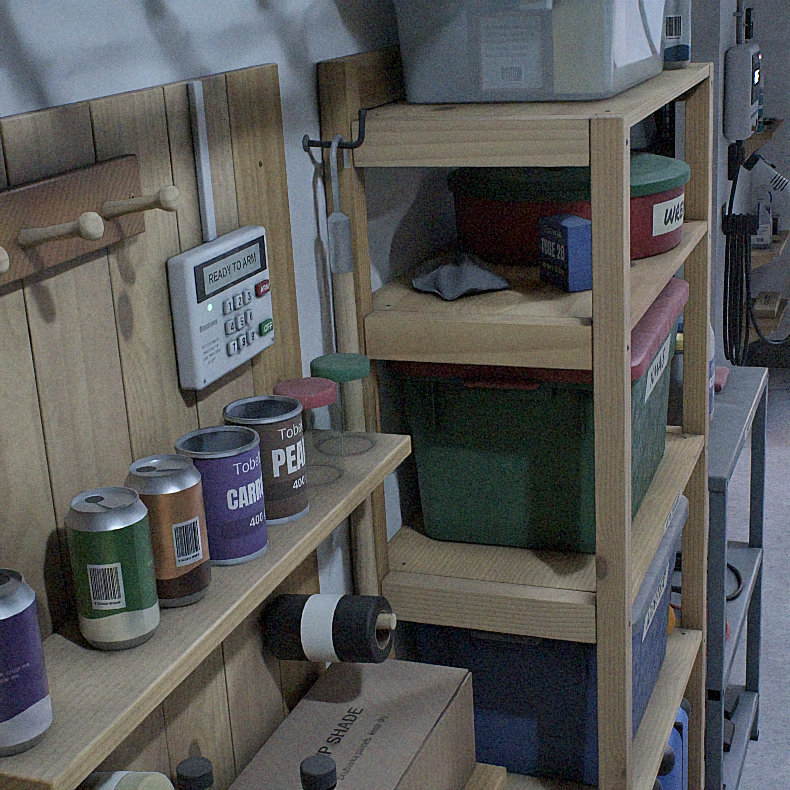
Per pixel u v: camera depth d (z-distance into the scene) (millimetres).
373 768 1441
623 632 1706
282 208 1521
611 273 1572
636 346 1792
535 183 1887
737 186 5421
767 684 3510
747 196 5752
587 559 1839
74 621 1166
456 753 1590
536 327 1625
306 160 1618
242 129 1421
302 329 1634
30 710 963
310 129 1623
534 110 1627
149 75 1281
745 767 3164
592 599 1726
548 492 1834
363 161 1638
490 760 2002
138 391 1258
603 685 1739
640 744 2055
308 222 1633
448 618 1791
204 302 1312
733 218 5039
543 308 1691
